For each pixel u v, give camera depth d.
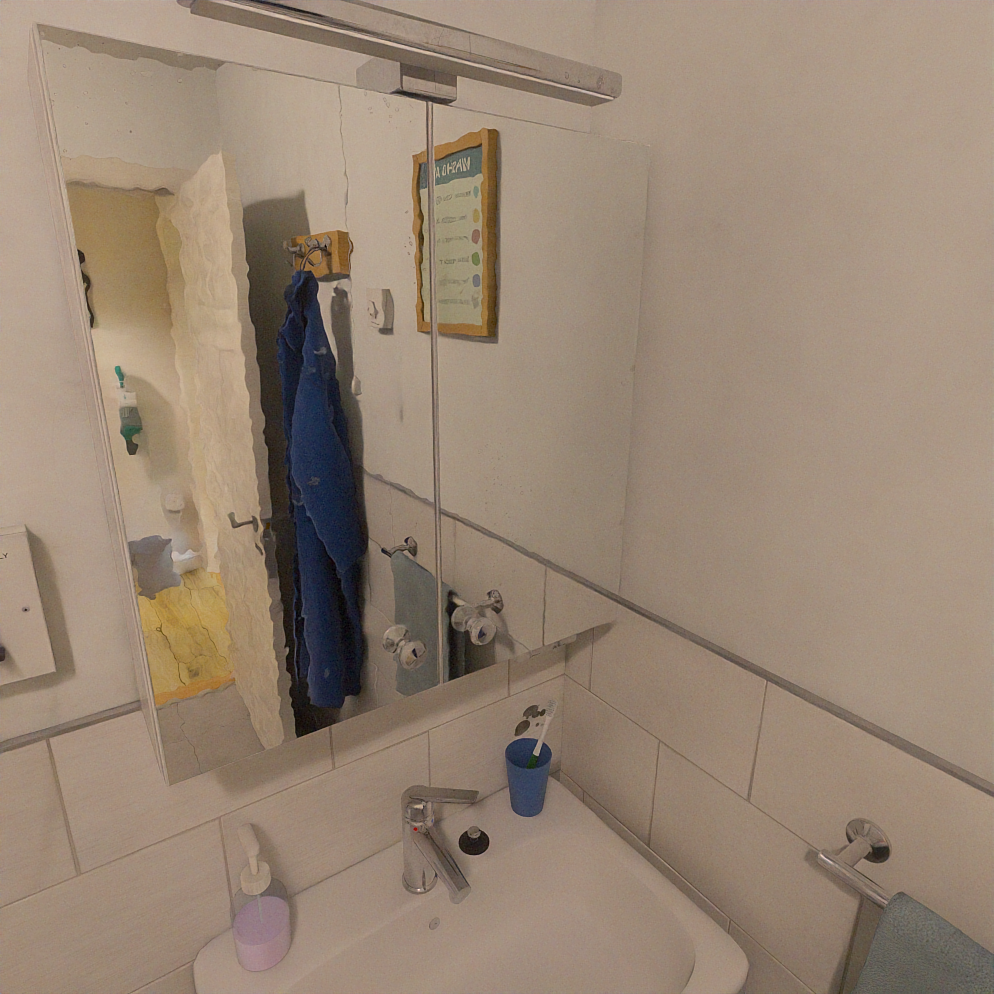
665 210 0.816
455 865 0.844
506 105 0.814
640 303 0.874
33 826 0.692
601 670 1.050
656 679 0.951
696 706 0.896
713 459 0.819
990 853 0.620
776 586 0.776
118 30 0.578
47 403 0.616
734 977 0.805
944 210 0.575
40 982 0.738
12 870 0.691
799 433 0.720
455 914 0.943
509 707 1.075
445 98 0.597
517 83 0.617
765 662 0.806
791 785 0.791
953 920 0.659
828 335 0.676
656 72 0.793
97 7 0.566
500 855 0.980
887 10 0.585
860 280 0.642
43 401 0.614
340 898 0.906
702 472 0.836
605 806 1.101
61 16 0.554
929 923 0.605
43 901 0.718
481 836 1.003
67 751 0.693
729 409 0.788
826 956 0.790
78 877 0.734
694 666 0.887
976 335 0.571
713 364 0.796
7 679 0.619
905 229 0.602
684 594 0.895
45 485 0.632
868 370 0.650
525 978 0.939
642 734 0.995
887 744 0.685
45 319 0.600
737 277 0.750
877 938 0.637
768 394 0.743
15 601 0.607
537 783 1.022
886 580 0.669
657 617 0.936
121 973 0.793
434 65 0.571
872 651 0.693
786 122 0.675
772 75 0.679
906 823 0.682
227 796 0.816
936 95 0.566
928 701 0.655
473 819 1.045
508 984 0.931
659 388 0.871
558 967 0.953
